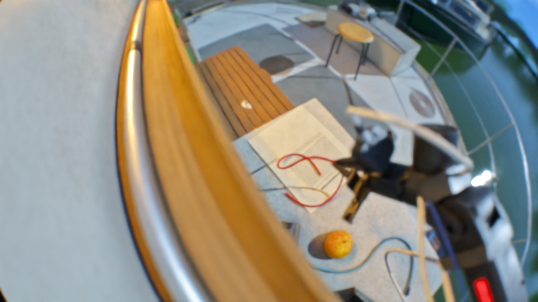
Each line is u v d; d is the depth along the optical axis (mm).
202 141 180
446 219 122
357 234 418
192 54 1704
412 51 1513
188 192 156
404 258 374
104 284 60
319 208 453
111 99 198
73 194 76
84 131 117
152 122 193
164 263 101
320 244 410
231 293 116
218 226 143
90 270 55
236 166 145
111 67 218
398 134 1404
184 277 101
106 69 197
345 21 1786
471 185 128
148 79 232
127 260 102
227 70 1147
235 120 959
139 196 124
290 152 522
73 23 92
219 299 112
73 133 97
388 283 346
